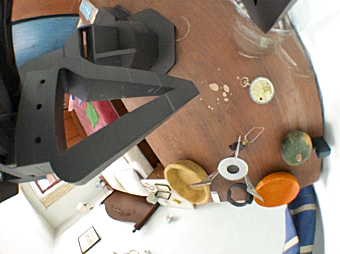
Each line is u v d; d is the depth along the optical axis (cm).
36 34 106.2
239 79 19.9
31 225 67.4
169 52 24.0
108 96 5.5
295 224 13.9
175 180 38.1
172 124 32.7
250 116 21.4
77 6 126.2
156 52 24.6
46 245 61.5
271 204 19.9
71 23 152.8
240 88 20.5
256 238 37.8
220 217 70.6
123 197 171.6
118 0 24.0
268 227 38.9
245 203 22.4
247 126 22.4
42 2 62.7
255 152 23.2
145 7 22.1
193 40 21.2
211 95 24.3
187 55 23.3
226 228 58.4
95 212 166.9
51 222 135.0
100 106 119.8
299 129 15.6
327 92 8.4
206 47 20.6
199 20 18.6
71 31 172.0
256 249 31.0
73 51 15.8
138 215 113.0
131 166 137.1
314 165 14.1
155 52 24.3
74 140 155.3
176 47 23.6
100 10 22.5
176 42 23.1
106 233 103.0
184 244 61.7
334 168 7.3
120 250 71.8
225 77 21.3
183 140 32.9
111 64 20.8
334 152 7.9
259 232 40.2
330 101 8.1
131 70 5.5
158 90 6.1
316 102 11.7
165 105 5.4
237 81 20.3
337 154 6.8
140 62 23.0
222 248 44.9
